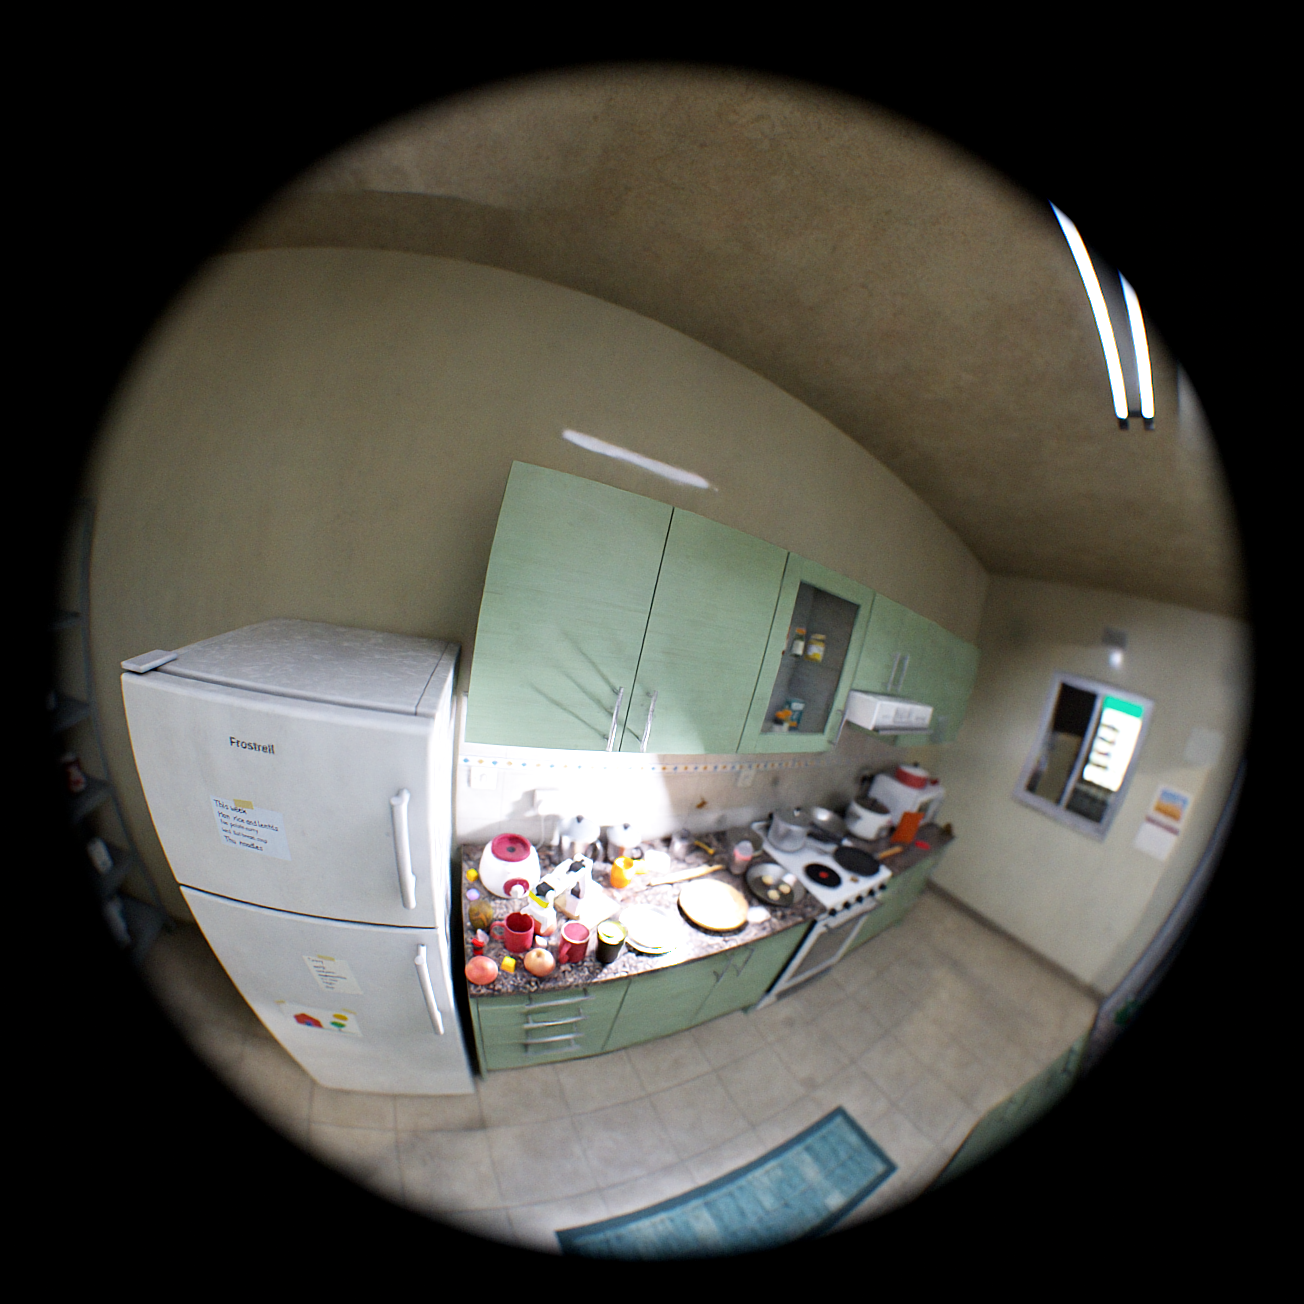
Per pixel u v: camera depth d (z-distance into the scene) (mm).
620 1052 1094
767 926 1090
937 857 1762
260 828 375
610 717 952
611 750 976
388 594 938
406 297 690
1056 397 597
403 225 502
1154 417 347
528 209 527
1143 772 1146
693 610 976
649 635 942
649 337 1033
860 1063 1013
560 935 916
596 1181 492
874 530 1678
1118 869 1122
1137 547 921
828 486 1489
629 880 1186
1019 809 2001
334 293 577
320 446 736
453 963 822
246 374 537
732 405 1219
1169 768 961
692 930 1038
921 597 2000
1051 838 1691
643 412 1104
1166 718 1043
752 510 1359
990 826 2190
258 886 378
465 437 916
